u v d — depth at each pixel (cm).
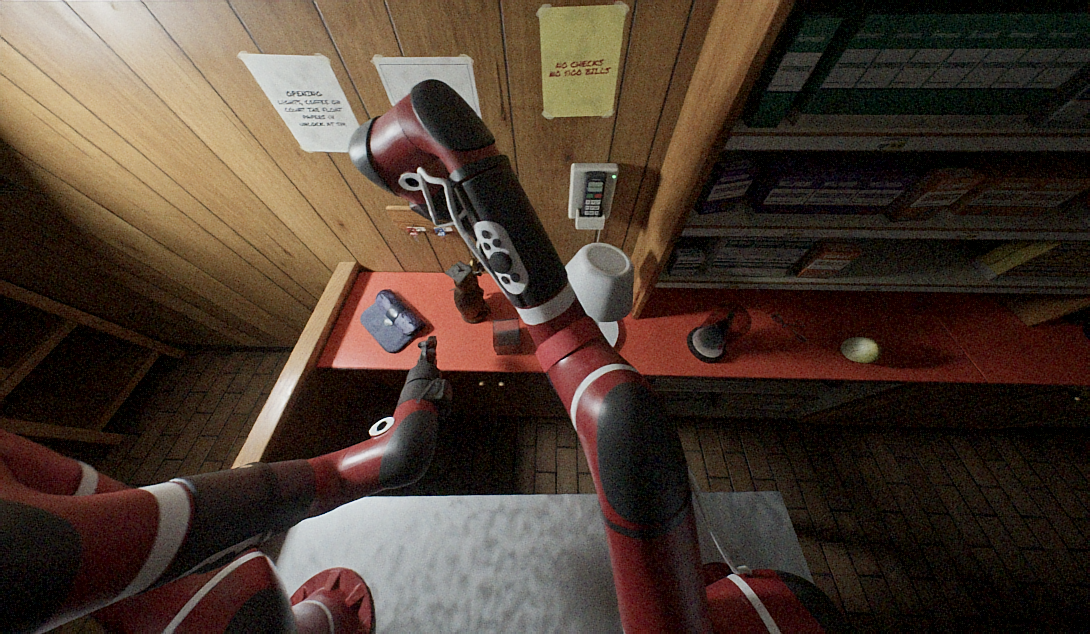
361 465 53.2
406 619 66.9
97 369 167.6
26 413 154.9
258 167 79.1
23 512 24.3
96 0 52.4
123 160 78.5
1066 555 130.5
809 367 91.9
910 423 144.1
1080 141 48.8
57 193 88.2
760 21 39.4
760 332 98.7
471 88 61.8
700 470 149.9
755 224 67.0
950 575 127.4
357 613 66.8
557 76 59.6
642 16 52.0
